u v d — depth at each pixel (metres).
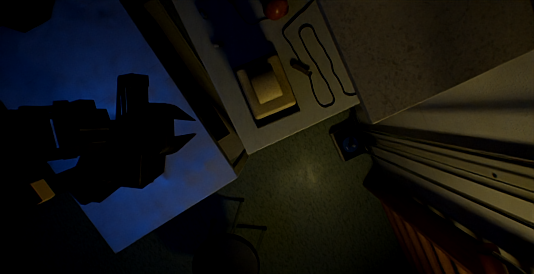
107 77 0.819
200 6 0.830
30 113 0.289
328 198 1.824
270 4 0.761
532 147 0.577
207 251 1.317
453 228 1.019
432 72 0.460
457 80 0.462
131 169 0.374
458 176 0.848
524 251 0.755
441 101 0.810
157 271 1.880
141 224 0.870
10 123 0.273
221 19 0.834
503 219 0.781
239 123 0.869
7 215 0.514
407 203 1.325
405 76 0.461
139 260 1.871
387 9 0.449
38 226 1.844
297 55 0.842
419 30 0.453
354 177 1.808
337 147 1.736
